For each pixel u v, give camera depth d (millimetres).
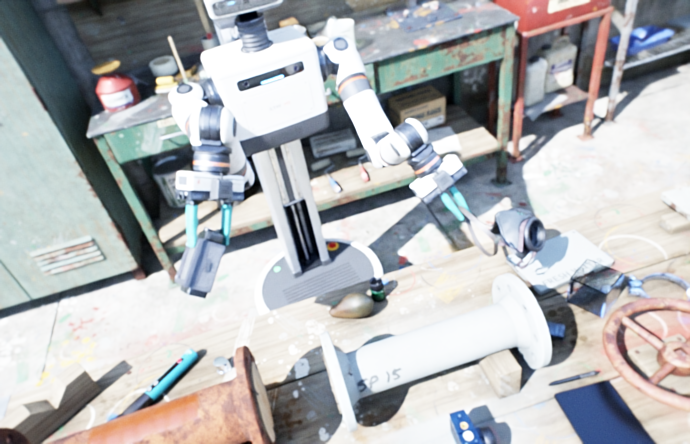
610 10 2557
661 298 1082
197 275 927
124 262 2565
